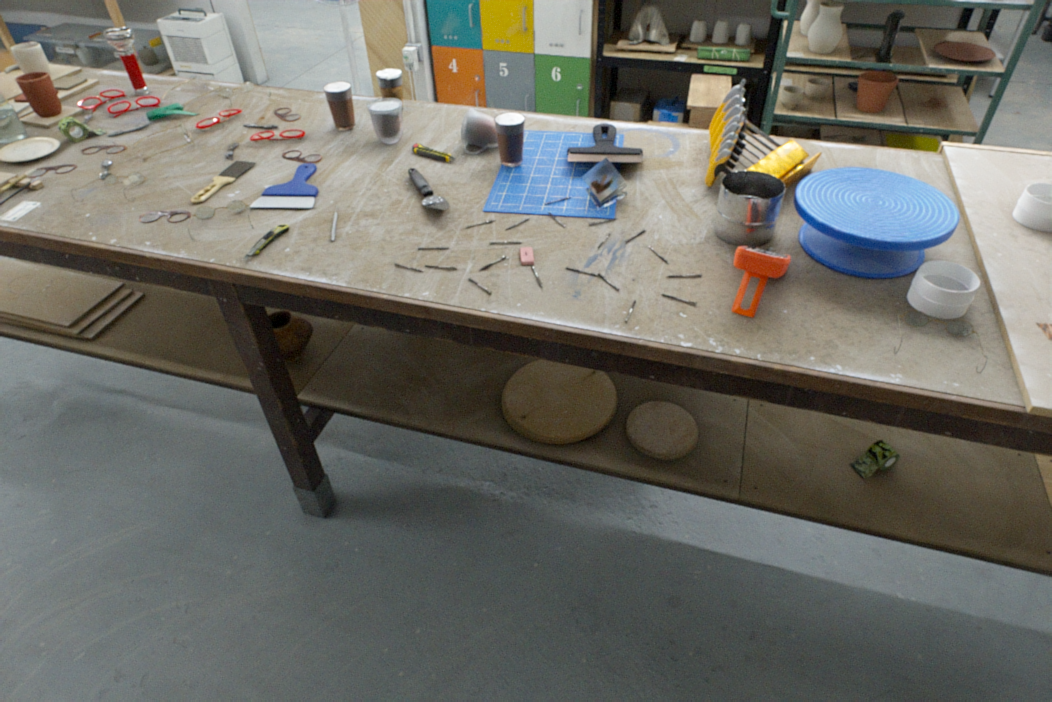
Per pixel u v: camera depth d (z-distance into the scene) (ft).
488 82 12.272
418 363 6.469
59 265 5.189
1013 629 5.571
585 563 6.119
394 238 4.775
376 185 5.385
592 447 5.629
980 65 8.382
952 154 5.433
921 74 10.375
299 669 5.458
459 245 4.686
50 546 6.384
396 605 5.855
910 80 10.249
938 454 5.488
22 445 7.358
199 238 4.836
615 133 5.877
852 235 4.055
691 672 5.369
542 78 11.922
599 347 3.964
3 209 5.228
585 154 5.550
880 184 4.514
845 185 4.512
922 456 5.477
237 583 6.049
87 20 15.907
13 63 15.273
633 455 5.554
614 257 4.528
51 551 6.343
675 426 5.645
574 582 5.980
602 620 5.710
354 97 6.832
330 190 5.339
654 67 11.253
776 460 5.480
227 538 6.406
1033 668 5.331
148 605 5.908
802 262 4.433
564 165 5.555
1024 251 4.365
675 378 4.037
